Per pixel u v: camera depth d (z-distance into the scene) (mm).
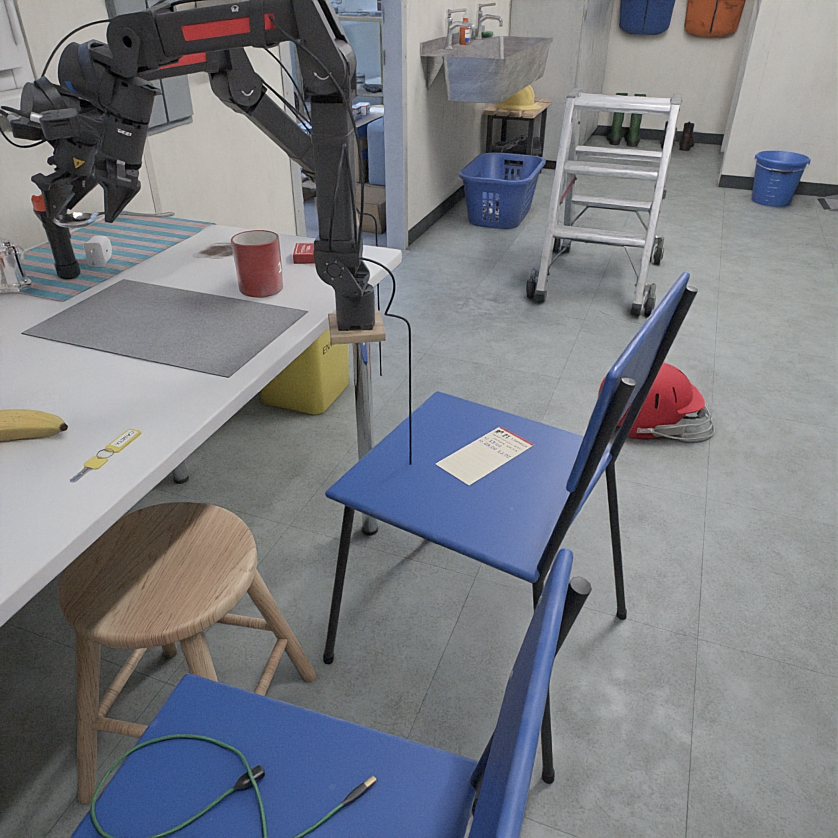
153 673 1437
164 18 879
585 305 2950
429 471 1270
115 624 982
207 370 1010
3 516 751
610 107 2705
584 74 4635
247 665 1454
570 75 4474
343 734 841
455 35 3550
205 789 786
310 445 2105
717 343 2664
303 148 1385
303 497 1904
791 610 1580
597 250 3498
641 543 1758
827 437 2147
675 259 3398
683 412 2080
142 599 1023
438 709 1370
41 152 1457
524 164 4044
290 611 1574
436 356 2573
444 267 3304
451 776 799
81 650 1064
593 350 2615
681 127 5486
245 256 1185
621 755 1293
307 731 845
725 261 3377
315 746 829
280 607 1583
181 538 1130
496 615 1566
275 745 830
